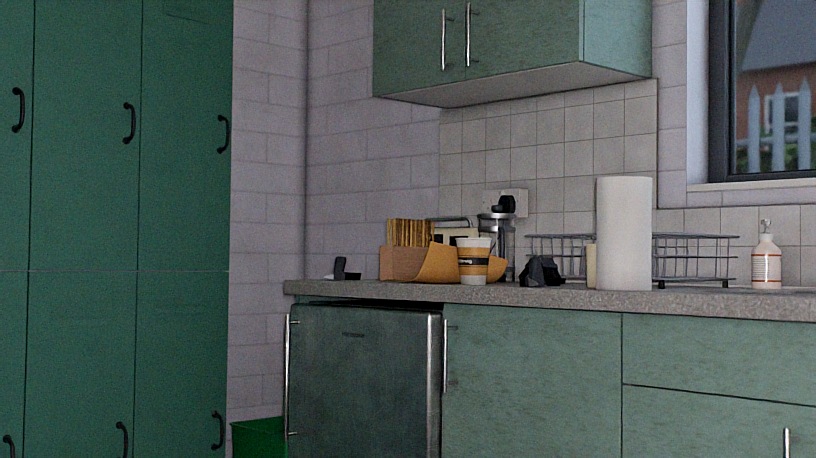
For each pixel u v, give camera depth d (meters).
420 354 2.309
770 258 2.237
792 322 1.703
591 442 1.997
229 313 3.434
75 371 2.560
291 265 3.623
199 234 2.824
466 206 3.051
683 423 1.848
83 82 2.591
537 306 2.059
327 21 3.606
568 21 2.399
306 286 2.636
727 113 2.566
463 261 2.334
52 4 2.538
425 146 3.208
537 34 2.468
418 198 3.224
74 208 2.566
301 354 2.642
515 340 2.151
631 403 1.931
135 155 2.690
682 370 1.852
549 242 2.809
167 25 2.766
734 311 1.738
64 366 2.540
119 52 2.663
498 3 2.567
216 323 2.858
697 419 1.827
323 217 3.585
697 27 2.561
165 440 2.737
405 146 3.278
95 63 2.615
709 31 2.598
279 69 3.603
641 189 1.959
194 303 2.803
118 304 2.647
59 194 2.539
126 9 2.681
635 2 2.543
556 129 2.805
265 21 3.563
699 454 1.822
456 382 2.271
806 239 2.269
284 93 3.615
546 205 2.821
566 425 2.044
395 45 2.854
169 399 2.748
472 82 2.680
